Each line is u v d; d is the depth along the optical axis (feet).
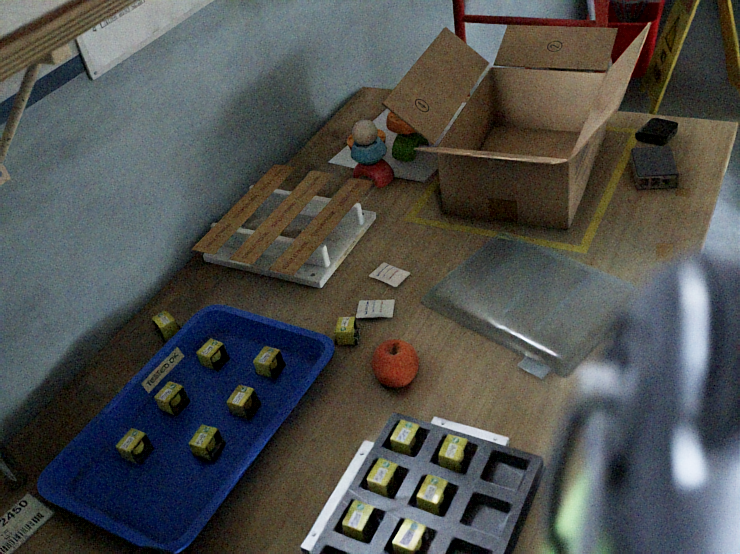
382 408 3.339
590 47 4.606
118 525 2.948
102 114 3.722
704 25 11.605
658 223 4.031
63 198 3.611
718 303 0.660
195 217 4.481
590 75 4.524
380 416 3.306
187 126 4.271
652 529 0.593
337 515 2.873
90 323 3.913
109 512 3.121
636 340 0.705
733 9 11.882
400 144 4.842
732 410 0.599
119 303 4.068
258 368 3.525
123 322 4.122
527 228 4.163
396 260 4.118
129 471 3.269
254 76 4.719
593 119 3.887
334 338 3.723
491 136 4.910
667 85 10.377
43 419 3.593
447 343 3.584
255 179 4.933
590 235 4.036
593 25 5.241
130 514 3.098
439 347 3.571
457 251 4.100
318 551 2.769
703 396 0.615
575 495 0.914
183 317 4.013
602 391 0.742
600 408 0.737
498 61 4.759
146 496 3.155
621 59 4.275
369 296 3.924
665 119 4.807
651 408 0.659
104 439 3.395
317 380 3.525
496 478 2.970
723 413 0.601
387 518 2.831
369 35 5.881
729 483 0.560
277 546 2.895
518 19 5.471
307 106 5.307
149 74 3.944
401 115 4.088
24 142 3.366
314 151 5.152
